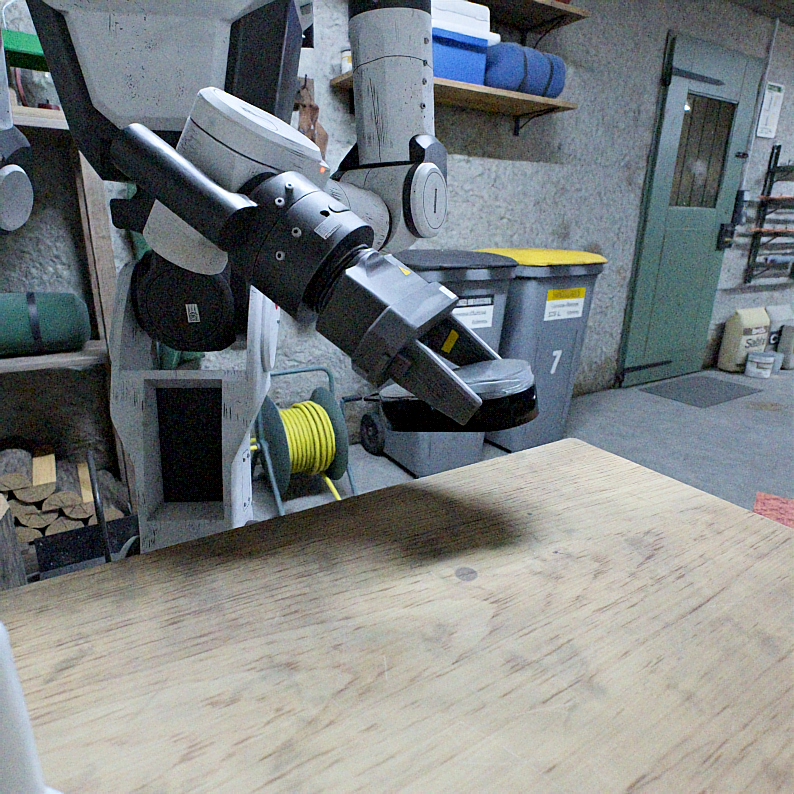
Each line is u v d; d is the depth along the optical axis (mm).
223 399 593
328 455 2038
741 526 368
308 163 424
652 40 2965
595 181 3029
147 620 272
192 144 376
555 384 2516
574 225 3047
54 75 530
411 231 598
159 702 226
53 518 1686
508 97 2251
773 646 263
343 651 254
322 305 379
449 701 229
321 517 368
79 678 237
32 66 1481
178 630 265
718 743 213
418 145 589
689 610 286
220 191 350
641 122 3088
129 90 507
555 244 3009
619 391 3595
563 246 3047
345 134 2217
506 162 2678
